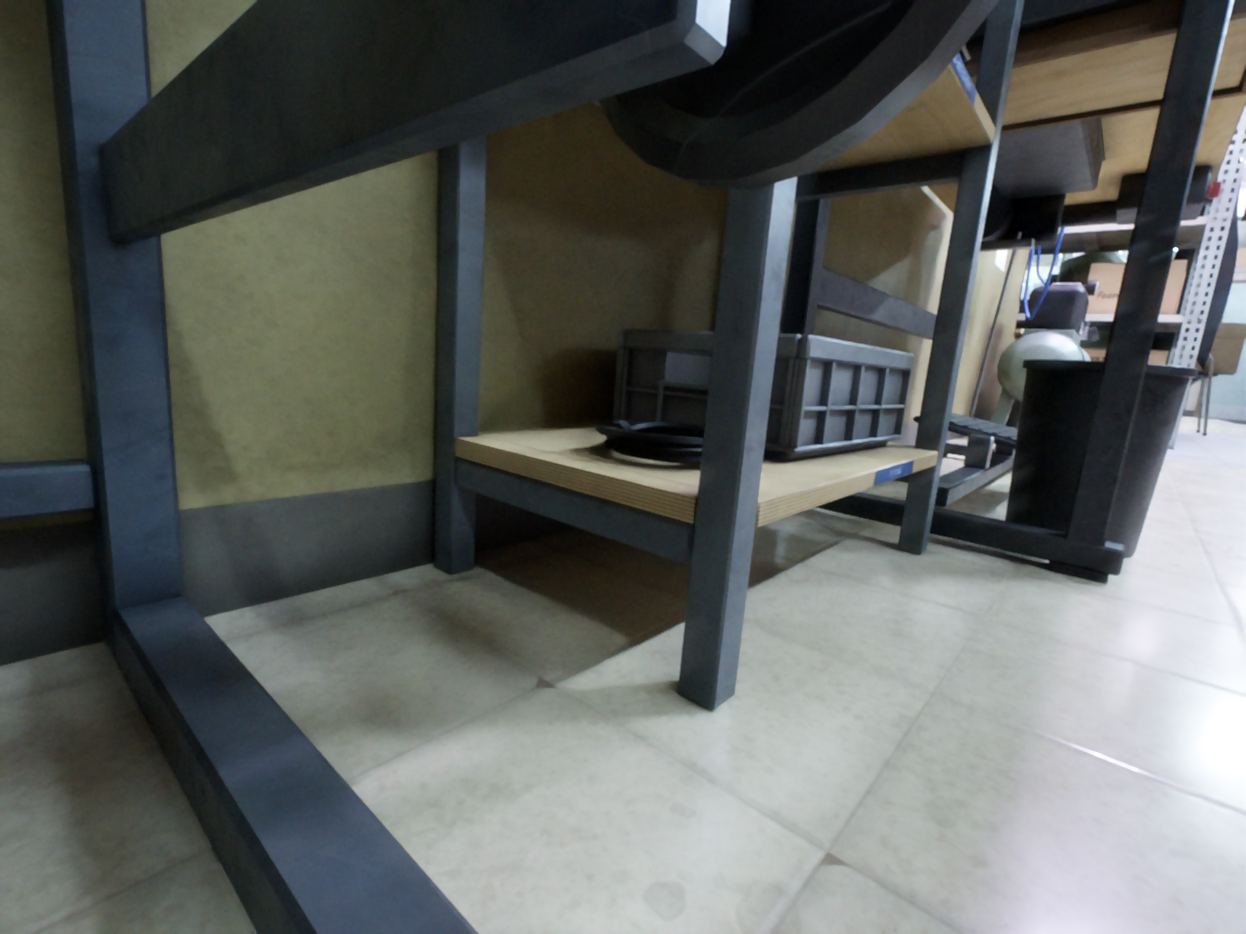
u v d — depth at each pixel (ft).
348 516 1.757
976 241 2.294
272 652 1.374
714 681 1.258
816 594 1.995
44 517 1.252
